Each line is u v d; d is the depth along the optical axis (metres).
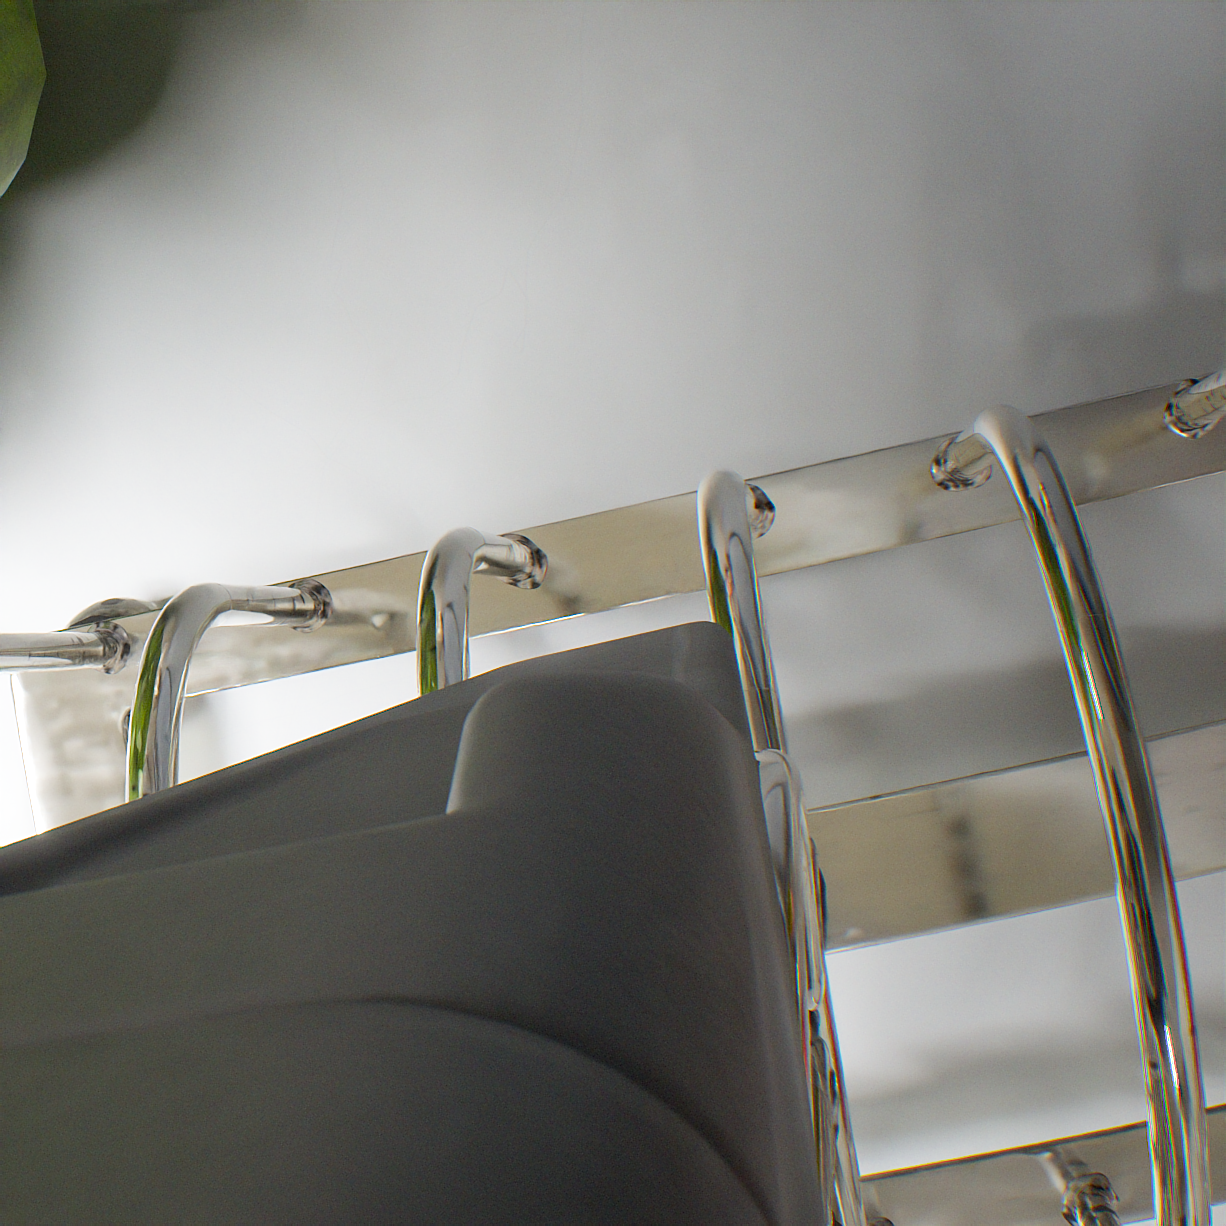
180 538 0.218
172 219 0.220
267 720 0.213
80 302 0.223
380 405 0.211
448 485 0.208
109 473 0.221
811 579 0.194
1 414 0.226
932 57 0.191
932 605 0.189
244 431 0.216
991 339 0.188
